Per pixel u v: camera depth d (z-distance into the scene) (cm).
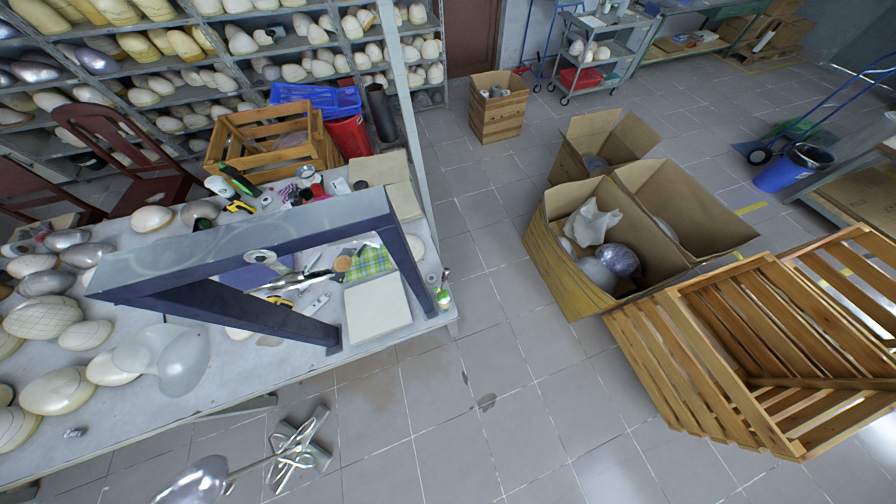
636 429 148.7
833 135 284.5
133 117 223.6
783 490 134.8
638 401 156.1
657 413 152.9
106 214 188.8
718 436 111.0
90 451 90.8
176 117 256.3
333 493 134.0
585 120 205.2
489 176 260.3
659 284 138.5
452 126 305.7
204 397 99.6
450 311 117.9
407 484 135.9
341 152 256.4
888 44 344.0
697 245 178.9
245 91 236.1
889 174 236.3
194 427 149.0
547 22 329.8
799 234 222.4
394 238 55.1
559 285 170.6
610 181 165.8
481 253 211.9
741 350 151.6
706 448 144.1
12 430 89.5
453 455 142.4
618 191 162.7
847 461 141.1
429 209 144.0
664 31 403.0
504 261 207.9
